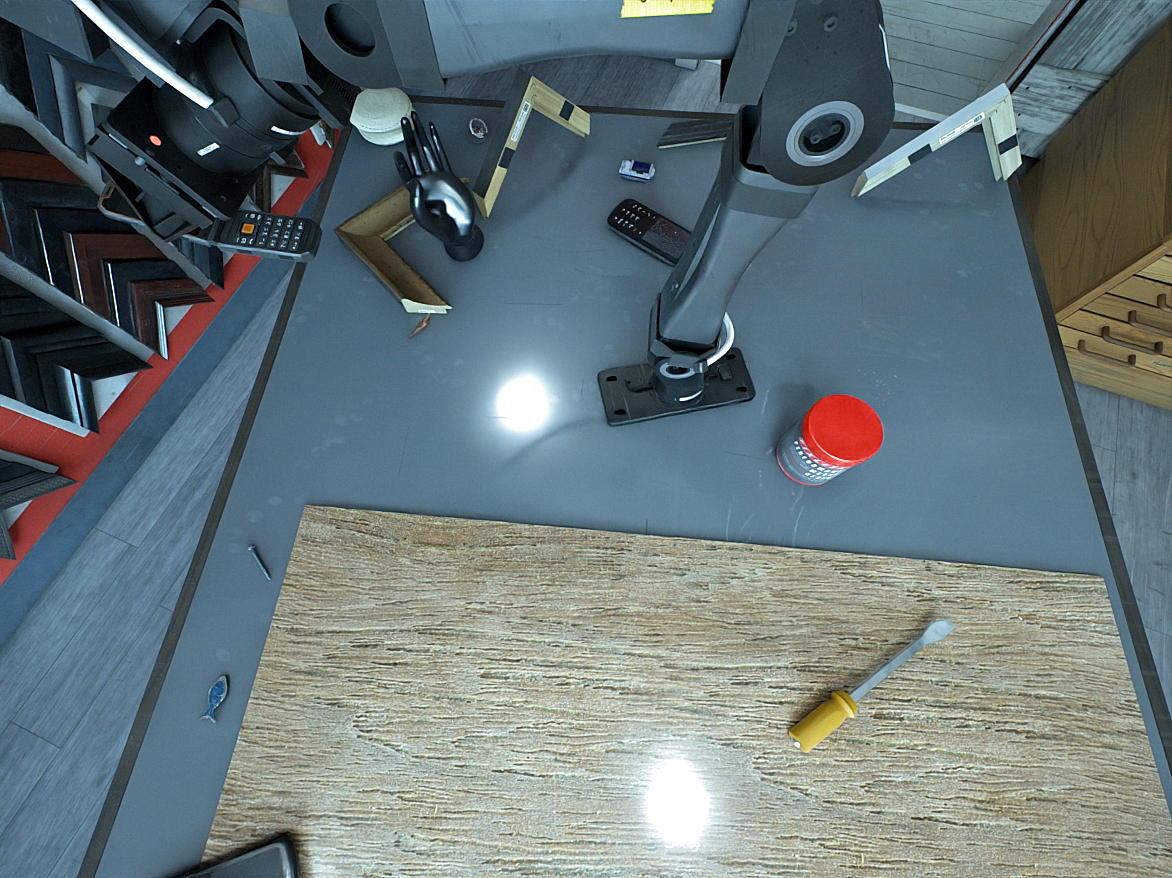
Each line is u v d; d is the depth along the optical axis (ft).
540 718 1.665
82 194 3.663
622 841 1.549
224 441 5.054
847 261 2.312
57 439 4.216
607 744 1.638
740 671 1.710
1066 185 5.115
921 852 1.537
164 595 4.544
